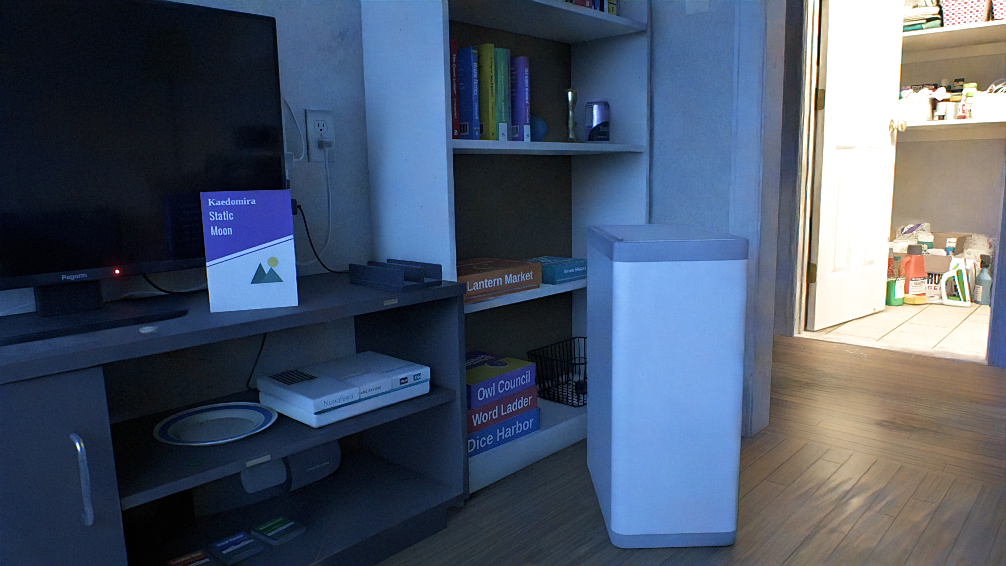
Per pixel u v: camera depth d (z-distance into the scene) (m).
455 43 1.406
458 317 1.327
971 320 3.194
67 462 0.851
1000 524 1.364
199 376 1.354
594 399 1.537
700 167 1.863
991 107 3.316
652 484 1.293
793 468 1.657
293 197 1.467
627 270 1.227
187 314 1.065
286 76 1.428
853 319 3.276
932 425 1.905
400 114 1.460
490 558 1.299
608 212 2.029
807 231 2.925
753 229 1.769
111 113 1.015
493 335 1.917
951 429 1.872
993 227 3.851
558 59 2.008
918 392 2.189
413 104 1.426
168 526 1.201
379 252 1.577
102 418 0.877
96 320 0.972
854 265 3.173
